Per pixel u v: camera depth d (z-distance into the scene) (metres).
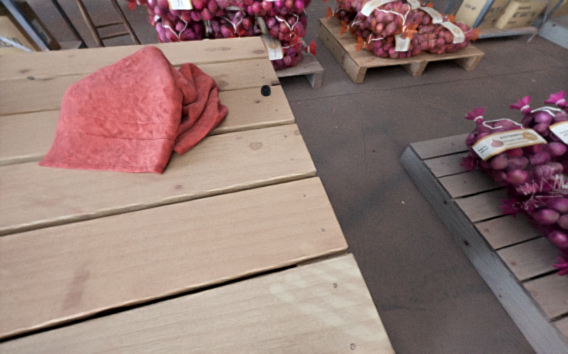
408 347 0.798
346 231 1.052
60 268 0.243
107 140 0.333
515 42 2.398
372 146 1.393
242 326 0.218
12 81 0.454
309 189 0.315
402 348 0.796
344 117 1.552
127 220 0.279
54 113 0.391
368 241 1.027
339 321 0.223
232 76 0.482
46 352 0.201
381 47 1.695
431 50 1.807
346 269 0.253
